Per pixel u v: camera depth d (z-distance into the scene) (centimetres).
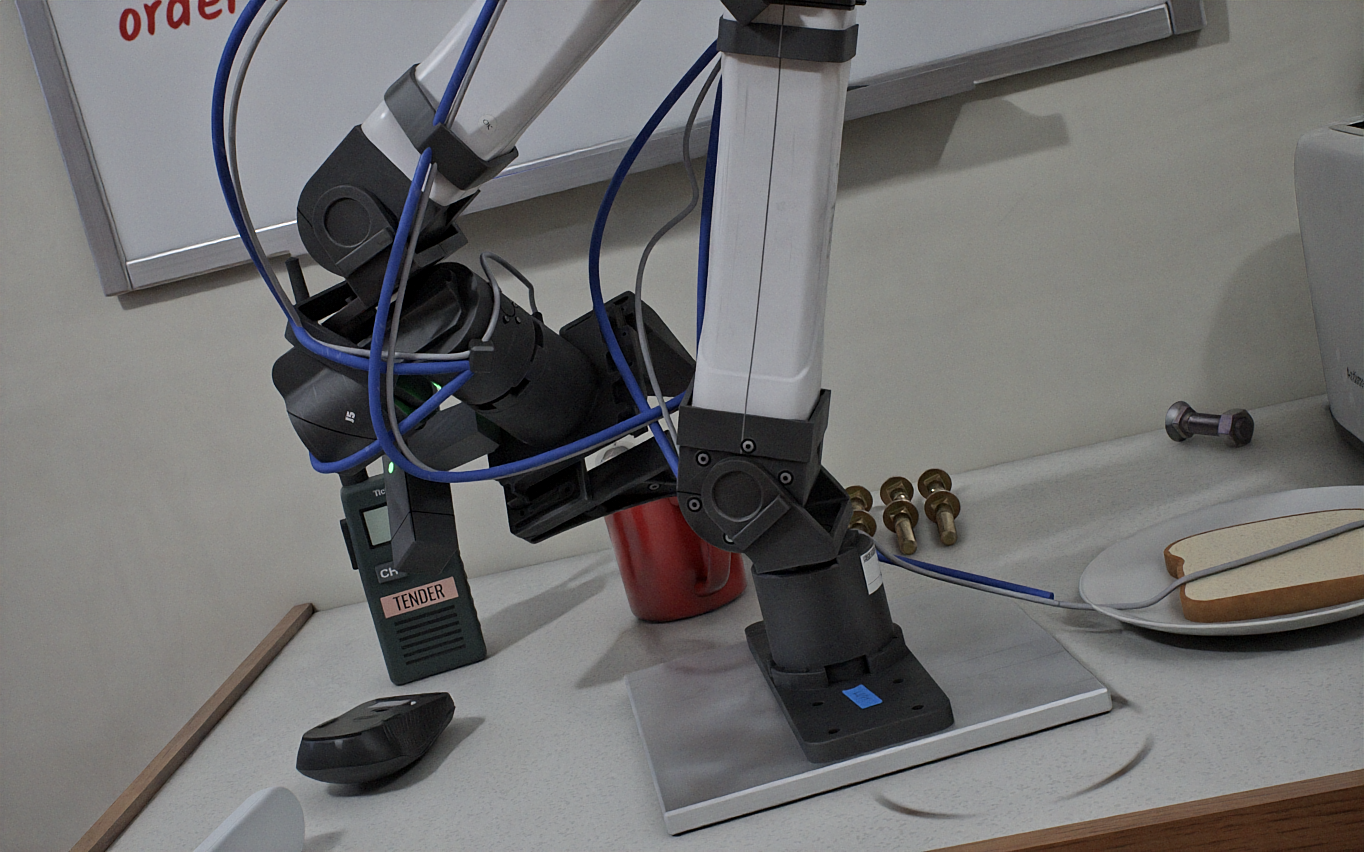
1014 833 79.6
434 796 100.4
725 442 93.0
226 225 137.1
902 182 133.1
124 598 145.3
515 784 99.1
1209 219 131.6
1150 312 133.3
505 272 137.2
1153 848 75.7
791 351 92.2
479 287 95.4
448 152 92.0
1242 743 82.5
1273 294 132.2
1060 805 81.0
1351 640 90.3
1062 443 135.8
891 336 135.4
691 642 114.6
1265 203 131.0
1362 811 74.6
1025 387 135.2
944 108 131.7
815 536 92.6
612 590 129.6
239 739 118.1
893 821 83.6
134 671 146.5
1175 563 102.0
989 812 82.1
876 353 135.8
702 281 98.7
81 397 142.3
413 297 97.0
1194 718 86.2
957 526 124.1
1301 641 91.7
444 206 93.9
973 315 134.5
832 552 92.8
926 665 97.4
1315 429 125.2
